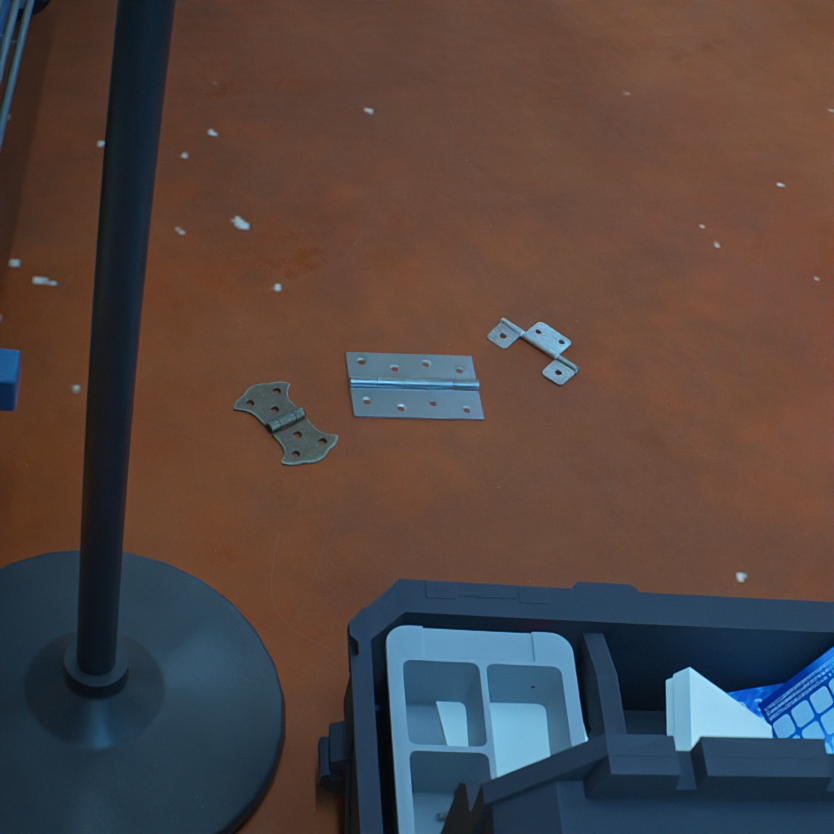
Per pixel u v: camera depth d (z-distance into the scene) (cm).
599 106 164.5
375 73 158.4
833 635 112.6
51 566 110.8
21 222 133.2
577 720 102.0
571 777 59.9
